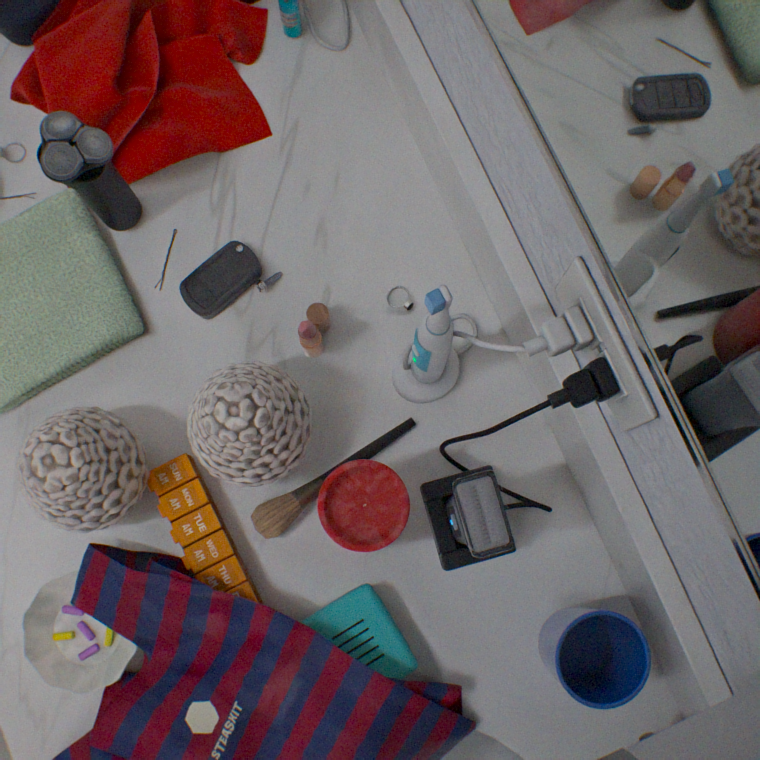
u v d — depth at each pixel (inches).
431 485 28.30
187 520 28.41
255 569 29.13
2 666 28.54
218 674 26.72
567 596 28.96
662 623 25.99
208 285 30.25
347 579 29.07
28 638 27.86
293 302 30.79
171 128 31.48
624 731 28.16
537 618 28.83
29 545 29.27
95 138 25.78
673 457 21.87
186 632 27.38
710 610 23.80
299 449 27.05
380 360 30.41
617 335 21.85
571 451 28.34
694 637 24.91
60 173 25.30
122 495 26.69
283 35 32.69
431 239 31.21
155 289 30.89
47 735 28.13
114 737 25.93
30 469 24.80
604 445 25.92
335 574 29.10
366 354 30.45
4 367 29.49
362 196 31.50
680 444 21.04
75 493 25.23
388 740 26.27
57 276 30.18
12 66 32.51
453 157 27.59
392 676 27.28
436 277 30.95
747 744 14.39
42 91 31.89
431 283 30.91
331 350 30.48
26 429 29.99
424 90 28.00
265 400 25.25
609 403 25.19
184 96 31.50
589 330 22.83
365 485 25.35
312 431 28.29
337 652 26.28
